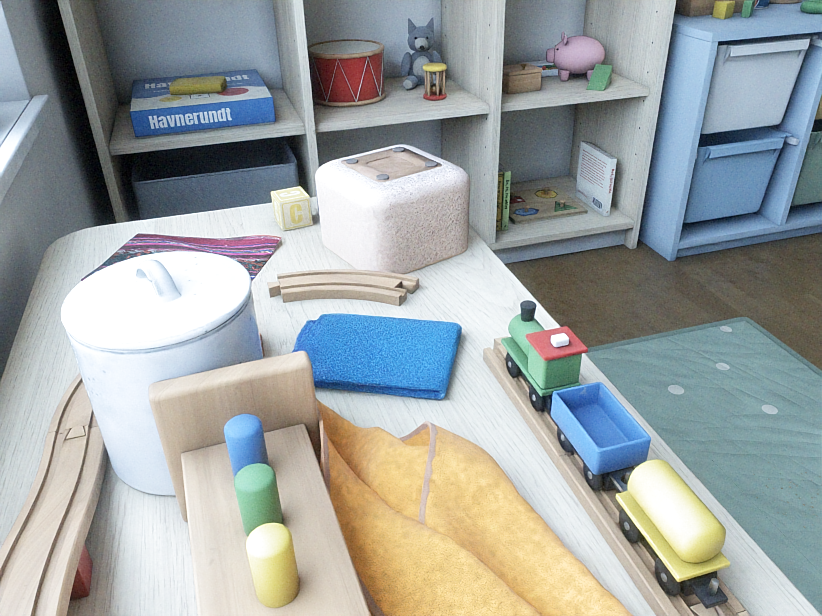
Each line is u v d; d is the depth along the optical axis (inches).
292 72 56.65
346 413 22.29
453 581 15.50
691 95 60.18
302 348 24.70
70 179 47.59
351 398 22.94
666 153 64.87
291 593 13.49
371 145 70.83
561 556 16.67
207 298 18.05
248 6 61.25
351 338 24.96
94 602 16.57
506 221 66.59
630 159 67.02
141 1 58.72
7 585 14.80
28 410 22.83
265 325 26.91
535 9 68.74
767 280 63.67
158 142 52.44
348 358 23.97
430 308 27.68
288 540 13.03
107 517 18.82
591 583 16.04
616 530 17.42
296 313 27.62
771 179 69.13
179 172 65.83
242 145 66.28
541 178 78.52
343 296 28.44
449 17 64.26
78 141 52.83
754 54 59.80
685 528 14.97
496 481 18.18
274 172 56.57
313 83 59.73
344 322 25.91
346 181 29.41
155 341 16.71
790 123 65.70
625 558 16.86
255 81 58.76
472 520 17.51
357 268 30.50
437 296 28.48
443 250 30.86
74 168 49.57
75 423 21.48
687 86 60.48
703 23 60.27
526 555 16.96
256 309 27.96
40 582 14.88
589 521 18.29
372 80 59.06
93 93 49.07
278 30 60.98
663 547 15.77
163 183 54.45
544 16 69.35
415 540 16.30
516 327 22.32
